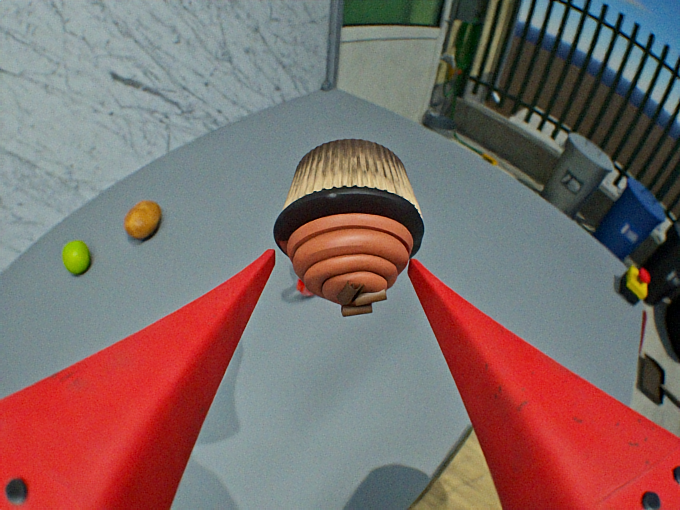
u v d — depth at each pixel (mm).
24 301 421
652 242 1441
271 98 898
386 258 109
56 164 484
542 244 617
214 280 506
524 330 479
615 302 525
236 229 580
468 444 348
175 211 603
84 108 470
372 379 422
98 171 596
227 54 675
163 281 495
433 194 685
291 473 332
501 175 773
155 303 467
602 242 1542
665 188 1212
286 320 472
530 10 1358
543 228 653
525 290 534
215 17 568
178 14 493
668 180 1165
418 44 1229
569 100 1588
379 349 452
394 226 106
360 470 340
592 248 629
